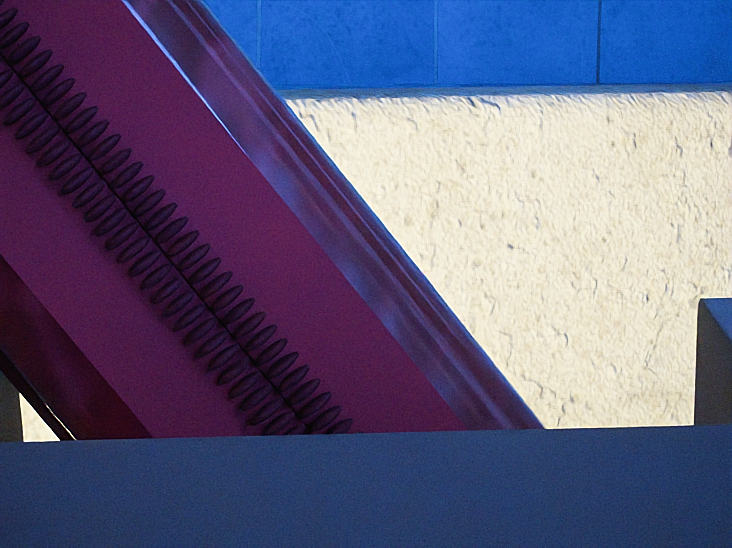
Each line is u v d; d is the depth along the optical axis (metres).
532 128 0.549
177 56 0.114
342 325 0.116
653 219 0.580
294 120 0.118
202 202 0.115
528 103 0.549
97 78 0.114
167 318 0.115
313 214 0.116
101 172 0.113
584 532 0.069
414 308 0.117
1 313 0.115
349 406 0.117
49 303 0.114
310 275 0.116
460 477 0.073
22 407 0.464
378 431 0.117
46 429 0.468
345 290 0.116
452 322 0.119
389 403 0.117
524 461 0.075
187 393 0.116
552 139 0.553
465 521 0.070
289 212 0.116
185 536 0.070
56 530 0.070
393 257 0.118
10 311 0.114
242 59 0.117
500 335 0.550
